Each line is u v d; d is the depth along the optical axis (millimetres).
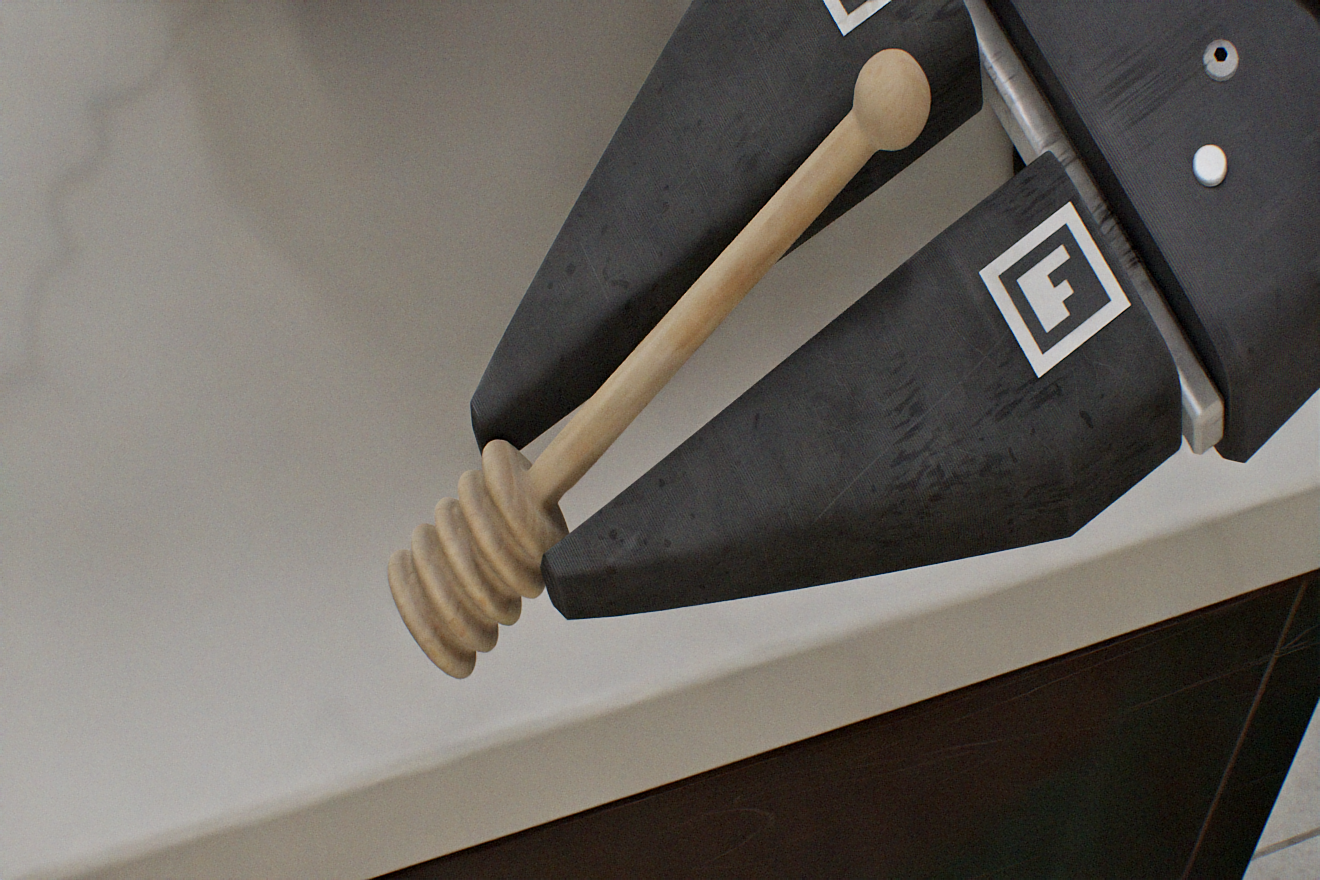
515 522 544
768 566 542
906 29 561
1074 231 542
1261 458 945
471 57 964
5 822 814
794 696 899
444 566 551
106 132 926
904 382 538
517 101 959
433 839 870
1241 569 959
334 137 940
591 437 547
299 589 864
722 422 544
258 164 931
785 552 539
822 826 952
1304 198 535
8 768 822
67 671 839
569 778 879
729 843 936
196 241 913
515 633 870
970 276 542
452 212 935
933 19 561
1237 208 536
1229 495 936
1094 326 535
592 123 960
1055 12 554
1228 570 956
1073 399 532
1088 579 925
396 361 906
